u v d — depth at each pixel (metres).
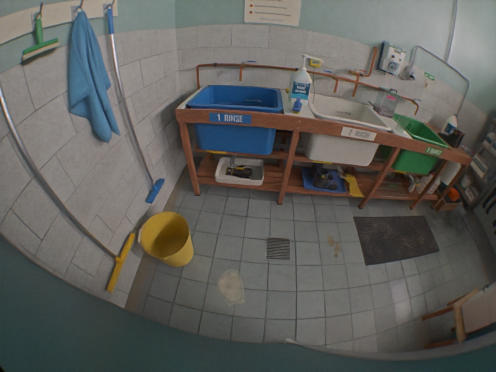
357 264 1.145
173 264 1.020
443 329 0.494
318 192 1.497
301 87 1.102
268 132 1.191
